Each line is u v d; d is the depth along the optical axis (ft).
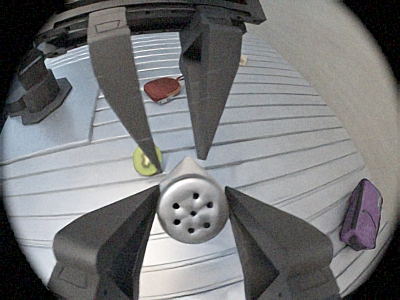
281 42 2.750
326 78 2.086
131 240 0.271
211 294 0.746
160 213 0.305
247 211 0.260
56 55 0.249
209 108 0.311
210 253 0.878
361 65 1.422
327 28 1.691
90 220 0.188
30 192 0.854
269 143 1.341
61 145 1.055
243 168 1.193
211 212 0.316
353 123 1.818
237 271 0.831
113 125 1.264
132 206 0.253
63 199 0.899
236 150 1.267
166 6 0.247
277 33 2.752
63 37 0.229
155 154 0.301
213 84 0.295
